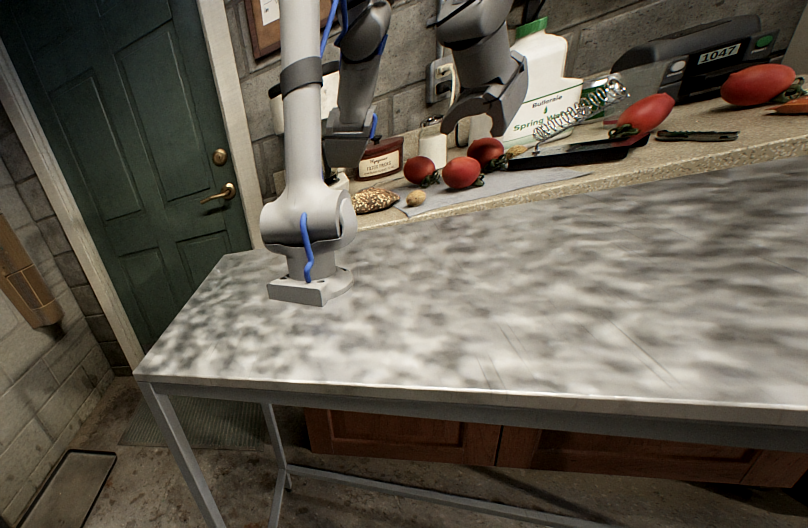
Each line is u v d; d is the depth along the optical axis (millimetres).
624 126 592
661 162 493
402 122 1003
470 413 263
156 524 1179
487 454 882
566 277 324
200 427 1511
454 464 1026
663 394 205
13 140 1480
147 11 1113
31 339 1587
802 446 187
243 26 1007
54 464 1622
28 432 1508
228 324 466
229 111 1124
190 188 1389
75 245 1660
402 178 877
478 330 302
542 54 666
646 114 574
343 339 354
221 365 386
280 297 472
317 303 426
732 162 463
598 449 781
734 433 197
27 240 1635
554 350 258
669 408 203
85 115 1371
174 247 1564
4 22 1281
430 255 447
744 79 535
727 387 197
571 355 249
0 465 1367
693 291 262
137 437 1591
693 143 512
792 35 712
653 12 755
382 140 990
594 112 563
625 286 290
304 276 430
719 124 539
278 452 1029
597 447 777
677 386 207
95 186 1532
